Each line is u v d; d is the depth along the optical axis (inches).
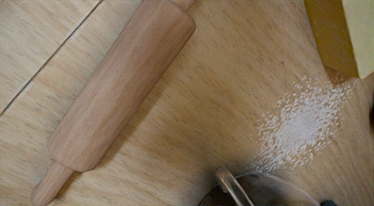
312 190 15.24
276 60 11.07
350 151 14.89
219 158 12.21
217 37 9.89
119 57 7.74
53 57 8.51
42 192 8.94
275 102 11.92
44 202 9.04
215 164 12.28
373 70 10.41
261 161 13.10
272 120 12.23
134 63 7.69
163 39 7.62
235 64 10.56
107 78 7.82
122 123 8.40
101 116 7.98
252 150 12.64
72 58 8.67
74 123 8.09
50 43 8.31
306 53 11.39
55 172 8.79
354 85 12.98
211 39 9.85
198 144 11.55
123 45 7.73
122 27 8.76
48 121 9.23
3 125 8.84
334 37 10.13
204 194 12.81
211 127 11.40
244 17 9.91
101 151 8.54
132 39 7.64
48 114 9.14
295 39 10.95
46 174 9.01
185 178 12.07
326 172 14.98
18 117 8.88
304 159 13.99
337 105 13.17
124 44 7.72
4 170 9.44
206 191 12.78
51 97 8.95
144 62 7.71
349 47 9.78
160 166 11.40
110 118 8.06
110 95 7.85
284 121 12.48
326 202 16.11
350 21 9.14
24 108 8.83
